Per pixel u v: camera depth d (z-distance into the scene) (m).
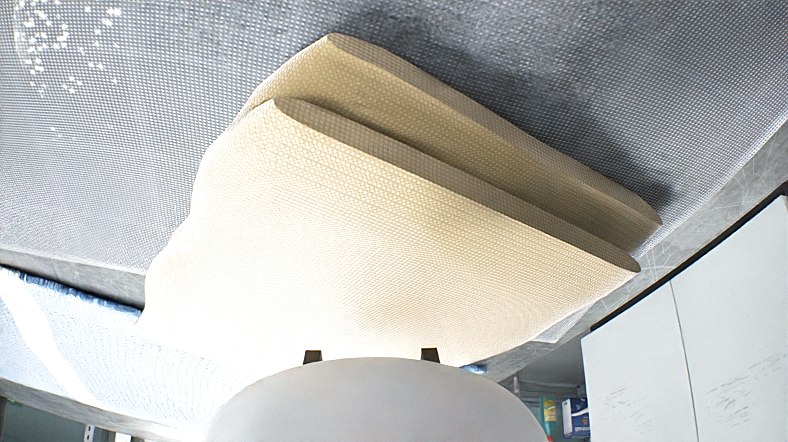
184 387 0.431
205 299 0.200
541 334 0.315
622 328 2.114
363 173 0.142
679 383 1.717
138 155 0.190
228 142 0.136
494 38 0.147
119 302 0.302
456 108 0.150
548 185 0.171
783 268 1.393
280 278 0.183
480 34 0.146
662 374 1.816
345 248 0.166
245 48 0.151
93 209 0.219
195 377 0.403
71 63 0.152
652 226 0.194
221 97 0.167
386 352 0.237
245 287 0.190
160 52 0.151
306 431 0.081
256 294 0.194
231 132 0.135
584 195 0.177
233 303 0.201
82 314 0.311
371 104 0.146
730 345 1.537
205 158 0.144
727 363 1.527
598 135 0.177
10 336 0.378
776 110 0.159
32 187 0.207
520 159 0.161
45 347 0.385
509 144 0.157
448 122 0.151
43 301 0.301
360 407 0.086
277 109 0.128
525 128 0.176
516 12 0.140
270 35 0.148
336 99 0.145
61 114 0.171
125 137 0.182
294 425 0.083
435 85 0.150
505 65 0.155
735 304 1.563
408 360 0.105
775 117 0.162
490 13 0.140
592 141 0.180
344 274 0.179
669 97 0.161
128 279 0.276
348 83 0.142
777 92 0.152
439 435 0.081
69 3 0.133
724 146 0.177
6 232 0.239
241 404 0.096
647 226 0.193
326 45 0.134
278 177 0.140
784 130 0.169
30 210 0.221
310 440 0.079
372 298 0.193
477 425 0.086
